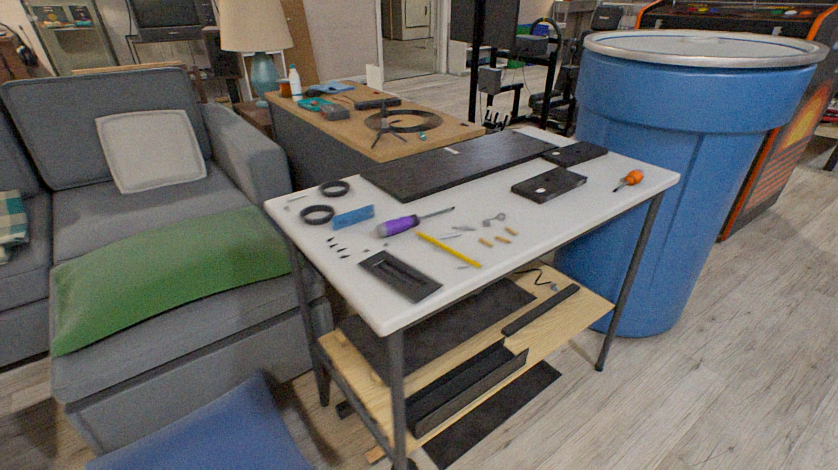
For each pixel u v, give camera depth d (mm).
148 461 902
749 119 1068
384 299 654
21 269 1284
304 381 1420
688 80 1045
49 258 1369
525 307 1286
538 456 1196
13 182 1600
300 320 1223
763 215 2364
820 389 1387
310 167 1620
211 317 1076
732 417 1299
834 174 2824
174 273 1077
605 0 6579
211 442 937
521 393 1371
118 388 983
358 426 1278
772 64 989
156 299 1042
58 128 1625
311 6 4300
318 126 1404
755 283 1852
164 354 1010
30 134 1598
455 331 1171
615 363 1478
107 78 1690
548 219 862
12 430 1277
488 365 1094
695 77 1036
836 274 1905
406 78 5442
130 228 1456
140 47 3620
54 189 1758
